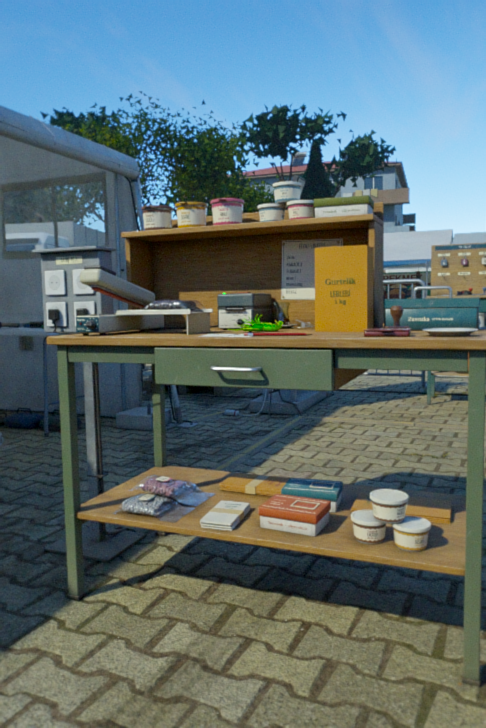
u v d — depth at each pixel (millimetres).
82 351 1696
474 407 1298
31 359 4913
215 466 3224
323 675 1408
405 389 5945
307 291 2000
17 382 5029
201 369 1533
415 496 1856
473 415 1301
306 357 1421
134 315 1838
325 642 1539
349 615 1668
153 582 1890
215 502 1834
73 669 1448
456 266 5237
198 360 1534
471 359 1291
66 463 1751
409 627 1602
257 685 1370
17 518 2494
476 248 5159
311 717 1262
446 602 1735
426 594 1781
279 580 1887
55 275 2046
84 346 1692
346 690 1346
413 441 3736
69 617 1686
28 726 1252
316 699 1323
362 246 1624
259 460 3339
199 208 1990
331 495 1718
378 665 1437
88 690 1366
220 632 1594
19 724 1259
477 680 1352
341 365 1409
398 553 1438
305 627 1619
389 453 3444
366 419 4450
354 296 1646
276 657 1477
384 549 1463
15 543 2228
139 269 2133
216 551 2118
